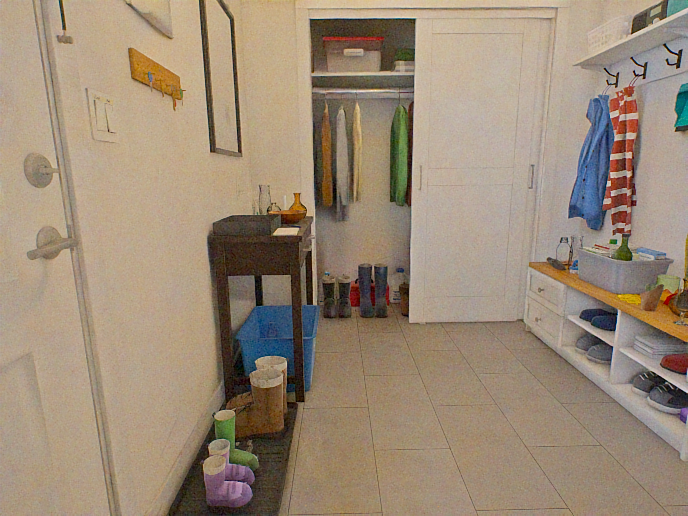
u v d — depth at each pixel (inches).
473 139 104.72
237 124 89.74
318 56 122.91
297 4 96.48
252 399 68.23
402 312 121.68
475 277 112.29
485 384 81.56
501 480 56.05
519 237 110.05
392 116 126.85
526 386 80.64
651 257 76.53
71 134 33.46
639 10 87.04
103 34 39.37
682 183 76.78
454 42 99.91
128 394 43.10
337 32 121.65
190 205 61.95
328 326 113.60
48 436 31.40
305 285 110.64
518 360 91.84
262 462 59.82
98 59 38.48
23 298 29.10
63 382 33.18
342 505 52.09
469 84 101.97
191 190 62.46
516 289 113.06
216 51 74.72
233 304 86.31
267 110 101.82
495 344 100.54
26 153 29.57
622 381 74.96
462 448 62.65
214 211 73.94
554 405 73.96
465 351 96.76
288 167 104.76
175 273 55.92
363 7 96.87
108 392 38.29
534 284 103.12
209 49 70.60
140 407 45.64
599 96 93.27
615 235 95.55
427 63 100.64
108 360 38.36
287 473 57.78
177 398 56.02
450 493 53.87
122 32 42.88
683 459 59.42
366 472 57.82
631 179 87.40
